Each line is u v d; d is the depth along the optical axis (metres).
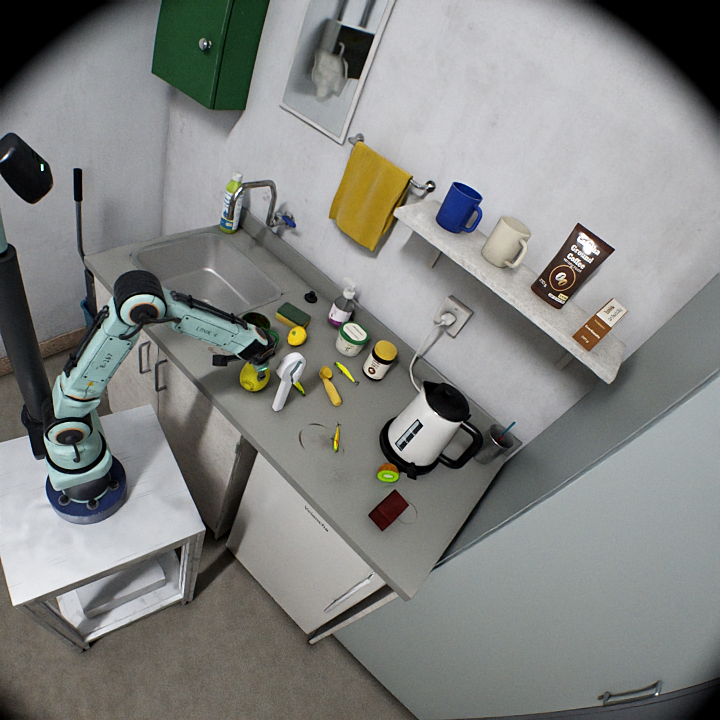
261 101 1.249
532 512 0.723
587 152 0.807
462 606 0.976
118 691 1.239
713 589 0.560
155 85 1.399
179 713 1.265
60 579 0.773
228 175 1.492
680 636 0.630
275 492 1.136
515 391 1.177
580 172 0.834
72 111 1.243
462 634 1.031
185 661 1.371
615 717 0.857
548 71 0.774
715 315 0.598
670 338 0.737
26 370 0.651
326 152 1.199
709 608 0.575
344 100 1.071
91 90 1.239
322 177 1.249
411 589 0.891
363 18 0.928
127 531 0.881
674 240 0.780
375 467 1.061
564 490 0.662
